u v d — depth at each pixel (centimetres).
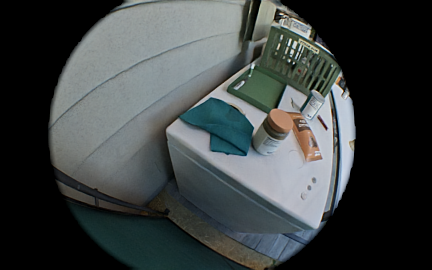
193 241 63.9
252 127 40.1
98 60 22.9
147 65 36.5
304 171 36.2
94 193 17.5
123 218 23.5
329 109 58.9
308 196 31.3
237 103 51.0
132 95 37.9
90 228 10.3
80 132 28.0
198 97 71.7
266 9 51.9
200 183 54.2
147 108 47.4
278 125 29.6
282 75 63.4
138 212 94.3
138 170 61.5
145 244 19.6
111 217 18.9
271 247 83.4
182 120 44.2
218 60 66.0
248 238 89.9
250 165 36.9
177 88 55.1
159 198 107.1
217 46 58.6
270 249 82.2
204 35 46.1
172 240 37.1
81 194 35.0
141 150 57.1
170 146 47.8
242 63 96.0
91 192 16.8
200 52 52.0
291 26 177.6
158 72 41.4
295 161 38.2
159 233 34.6
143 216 39.6
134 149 51.5
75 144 27.6
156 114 52.8
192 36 41.9
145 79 38.8
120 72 29.7
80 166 32.2
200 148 38.9
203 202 76.0
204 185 52.9
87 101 26.5
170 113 59.8
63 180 10.9
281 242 85.1
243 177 34.7
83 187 14.9
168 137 43.8
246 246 87.2
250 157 38.3
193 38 42.9
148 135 54.8
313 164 37.8
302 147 39.1
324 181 34.0
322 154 40.4
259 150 37.6
